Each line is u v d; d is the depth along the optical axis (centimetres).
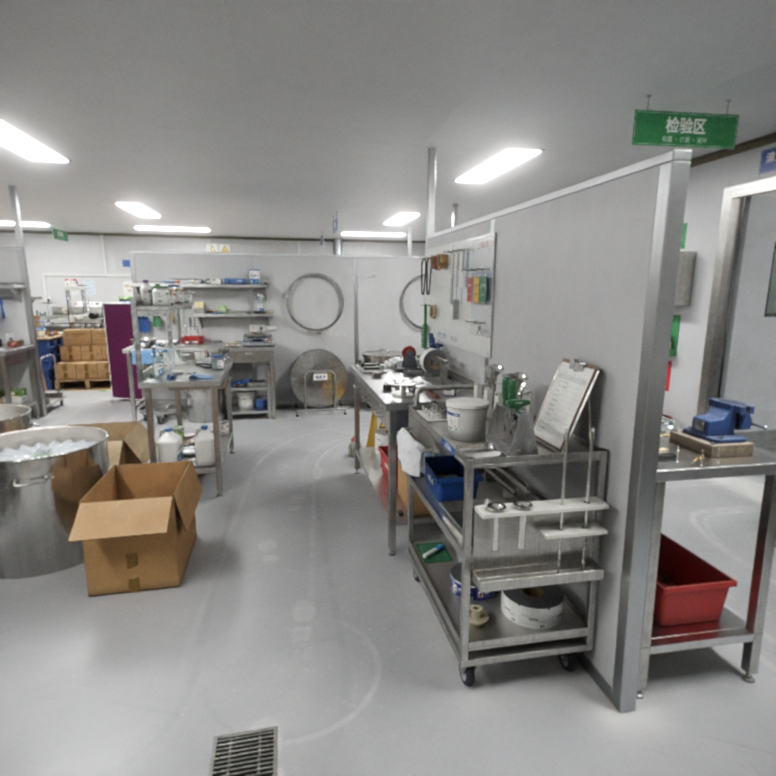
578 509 174.8
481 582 172.8
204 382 351.5
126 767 164.1
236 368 623.9
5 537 263.4
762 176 368.1
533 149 386.5
